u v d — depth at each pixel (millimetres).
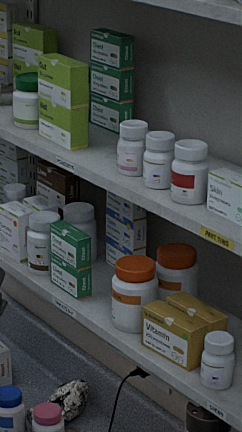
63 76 1347
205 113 1378
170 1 1078
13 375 1915
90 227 1544
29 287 1524
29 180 1852
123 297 1334
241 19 990
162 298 1388
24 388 1870
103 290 1480
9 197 1683
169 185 1231
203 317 1269
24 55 1632
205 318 1266
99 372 1758
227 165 1323
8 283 2031
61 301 1447
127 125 1261
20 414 1690
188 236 1478
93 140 1422
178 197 1181
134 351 1310
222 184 1131
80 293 1443
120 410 1727
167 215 1177
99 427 1748
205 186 1180
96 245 1578
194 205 1180
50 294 1471
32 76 1471
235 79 1309
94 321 1386
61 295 1462
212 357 1201
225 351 1194
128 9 1470
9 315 2014
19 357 1983
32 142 1411
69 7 1603
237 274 1402
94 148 1386
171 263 1365
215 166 1318
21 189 1683
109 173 1286
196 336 1242
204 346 1212
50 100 1396
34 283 1506
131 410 1695
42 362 1939
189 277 1373
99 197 1660
